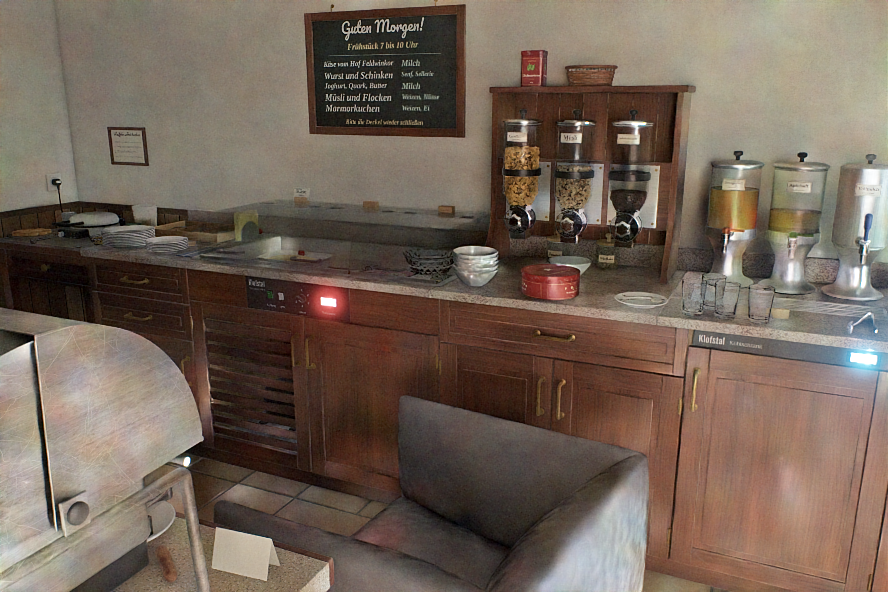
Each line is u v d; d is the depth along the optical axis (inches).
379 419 106.61
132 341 29.13
